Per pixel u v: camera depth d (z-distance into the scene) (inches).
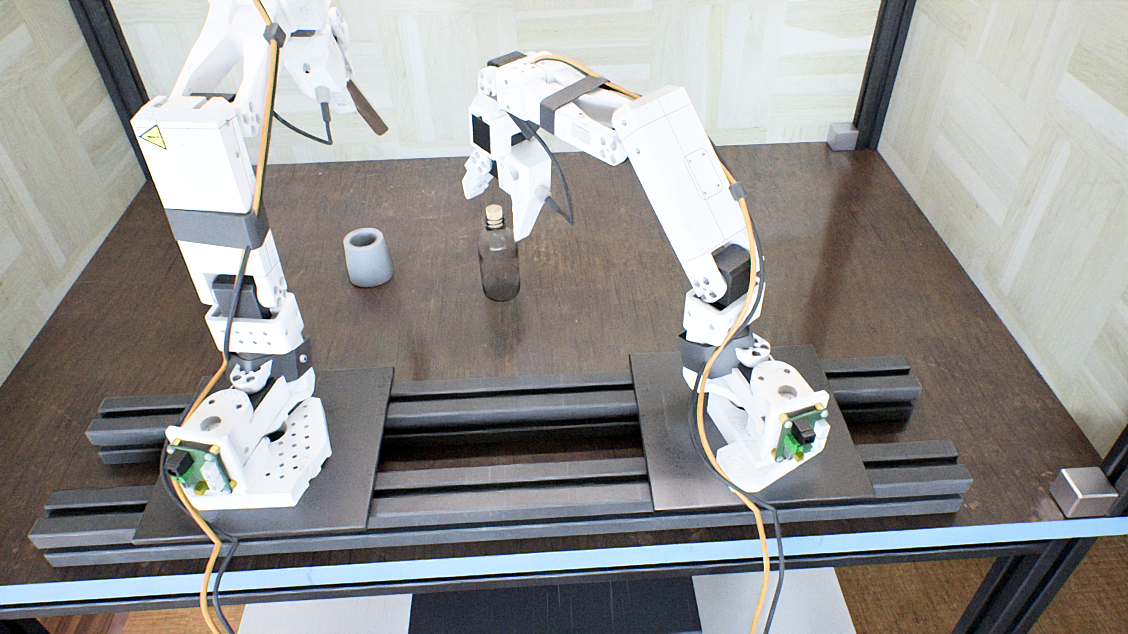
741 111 39.36
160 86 36.67
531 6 35.31
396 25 35.49
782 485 21.74
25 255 29.37
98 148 34.55
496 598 36.43
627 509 21.95
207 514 21.25
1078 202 25.09
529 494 21.91
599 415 24.79
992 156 29.76
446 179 38.28
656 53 37.11
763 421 20.77
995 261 29.91
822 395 20.07
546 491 21.98
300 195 37.32
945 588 57.10
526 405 24.51
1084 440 25.17
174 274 32.63
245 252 18.99
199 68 19.28
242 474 20.11
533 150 25.47
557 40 36.41
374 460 22.61
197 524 21.01
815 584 47.55
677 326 29.69
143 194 37.58
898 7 35.21
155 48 35.50
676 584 36.86
